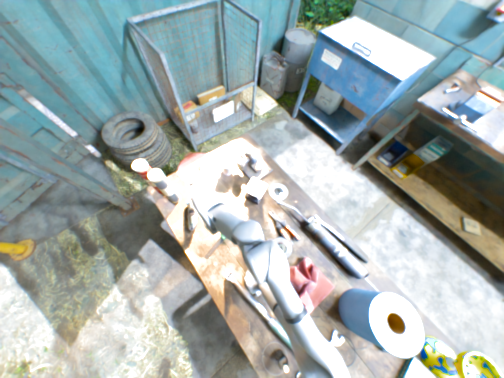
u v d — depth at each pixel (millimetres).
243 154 989
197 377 1245
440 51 1463
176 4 1477
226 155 1017
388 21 1606
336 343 663
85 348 1291
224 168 914
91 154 1995
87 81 1518
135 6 1353
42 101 1411
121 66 1584
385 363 650
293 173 1996
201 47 1870
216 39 1909
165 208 867
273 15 2102
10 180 1530
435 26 1416
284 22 2262
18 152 882
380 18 1636
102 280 1479
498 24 1201
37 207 1713
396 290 755
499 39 1229
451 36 1379
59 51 1293
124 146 1552
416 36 1522
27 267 1497
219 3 1677
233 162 909
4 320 1340
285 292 305
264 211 882
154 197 890
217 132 2084
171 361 1275
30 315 1360
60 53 1302
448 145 1629
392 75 1296
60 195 1775
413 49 1453
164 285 1477
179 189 914
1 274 1467
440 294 1532
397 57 1392
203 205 493
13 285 1438
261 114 2331
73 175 1140
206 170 969
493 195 1682
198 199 506
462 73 1395
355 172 2036
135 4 1344
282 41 2464
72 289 1443
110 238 1619
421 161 1753
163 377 1239
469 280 1590
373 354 660
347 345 668
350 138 1855
